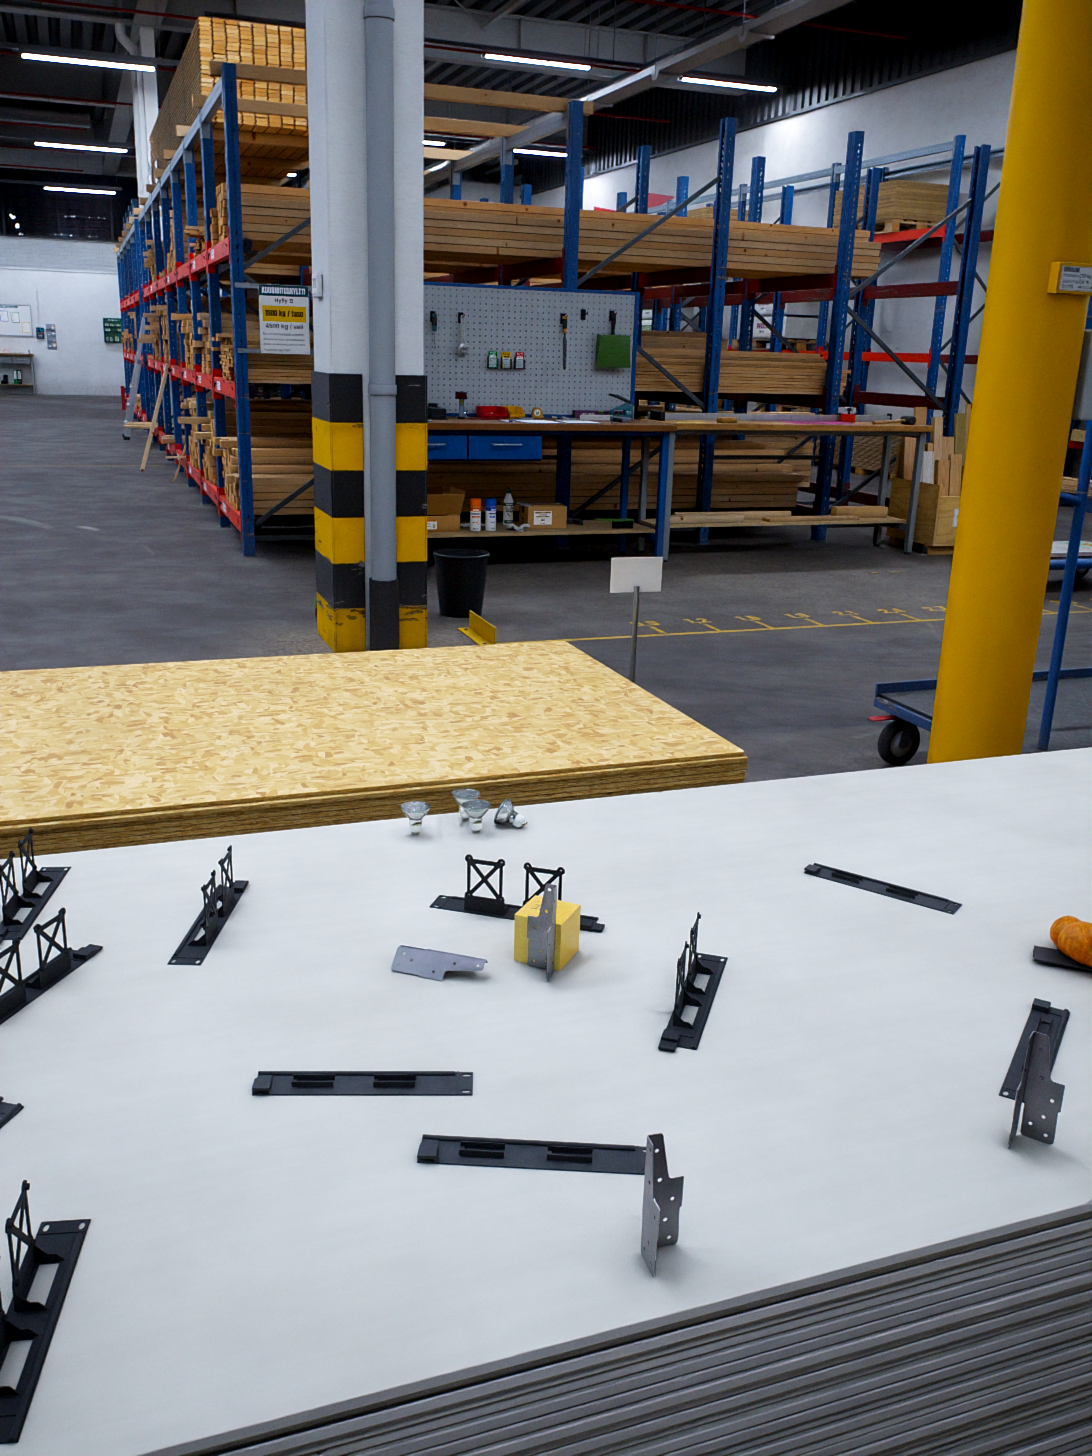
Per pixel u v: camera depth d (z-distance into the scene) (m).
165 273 12.081
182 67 10.180
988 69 13.508
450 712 3.181
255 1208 1.170
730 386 8.859
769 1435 1.152
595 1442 1.076
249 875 1.899
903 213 13.857
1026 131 2.626
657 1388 1.084
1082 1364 1.292
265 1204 1.176
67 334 28.259
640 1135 1.298
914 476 8.663
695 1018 1.528
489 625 5.730
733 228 8.868
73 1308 1.043
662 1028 1.505
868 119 15.555
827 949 1.720
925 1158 1.275
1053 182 2.614
